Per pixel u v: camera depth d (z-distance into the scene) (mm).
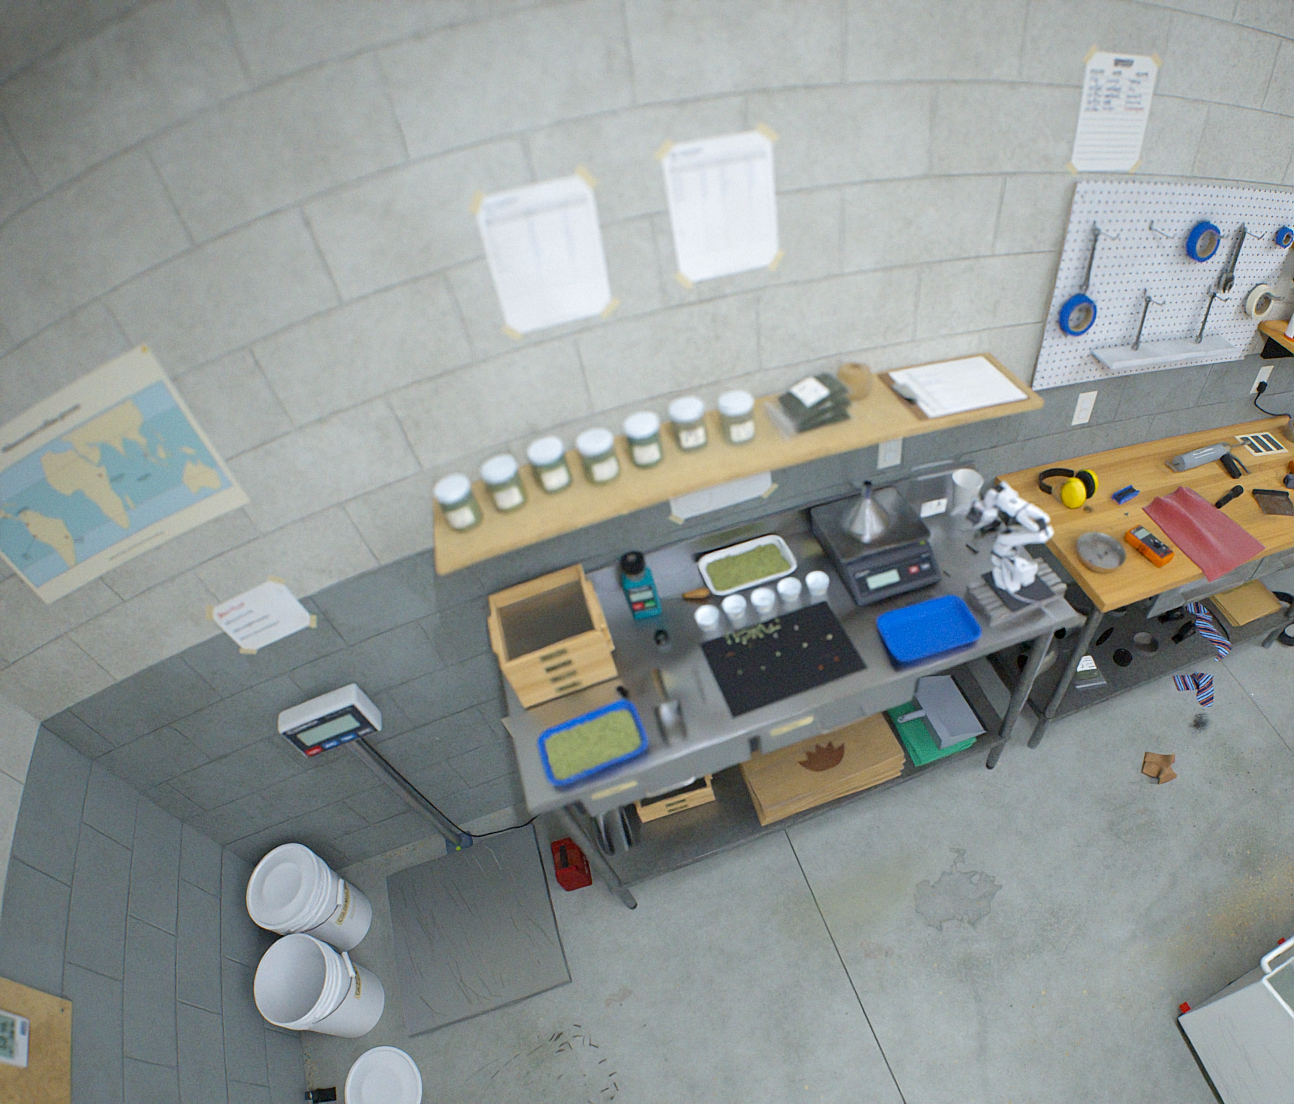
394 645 1701
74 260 694
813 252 1313
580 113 928
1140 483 2105
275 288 929
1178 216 1469
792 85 1008
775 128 1068
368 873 2370
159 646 1341
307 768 1900
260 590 1380
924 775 2570
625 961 2218
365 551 1446
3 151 496
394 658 1735
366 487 1326
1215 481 2127
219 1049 1612
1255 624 2673
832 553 1844
